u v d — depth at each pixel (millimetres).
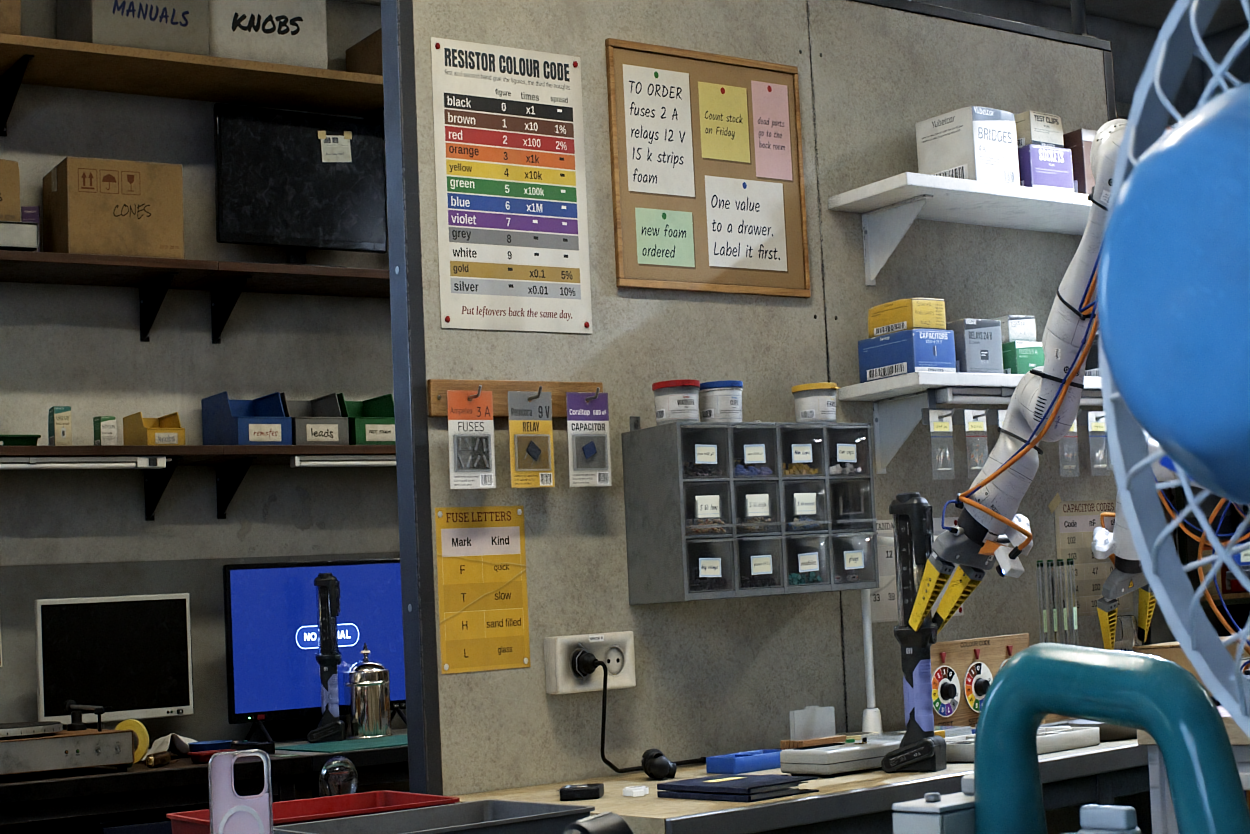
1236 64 7353
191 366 4864
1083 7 4083
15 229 4368
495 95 3151
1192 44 571
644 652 3235
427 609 2992
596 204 3256
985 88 3859
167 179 4605
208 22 4710
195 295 4887
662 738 3242
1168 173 434
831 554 3287
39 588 4578
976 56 3852
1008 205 3630
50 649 4414
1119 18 7172
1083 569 3908
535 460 3085
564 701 3131
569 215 3218
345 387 5122
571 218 3220
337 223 4988
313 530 5029
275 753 4359
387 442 4907
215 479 4877
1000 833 896
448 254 3072
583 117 3256
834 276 3566
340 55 5198
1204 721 809
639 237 3294
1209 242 424
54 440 4439
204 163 4932
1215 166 424
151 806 4015
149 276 4661
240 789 4139
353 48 5125
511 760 3062
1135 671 835
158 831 4030
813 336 3522
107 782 3928
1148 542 572
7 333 4584
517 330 3137
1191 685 820
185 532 4816
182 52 4617
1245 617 7316
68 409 4465
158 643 4581
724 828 2488
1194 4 535
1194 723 810
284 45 4823
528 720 3087
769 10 3528
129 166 4552
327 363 5096
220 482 4880
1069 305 2656
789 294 3479
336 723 4680
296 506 5006
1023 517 2820
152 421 4713
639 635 3232
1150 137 580
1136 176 444
